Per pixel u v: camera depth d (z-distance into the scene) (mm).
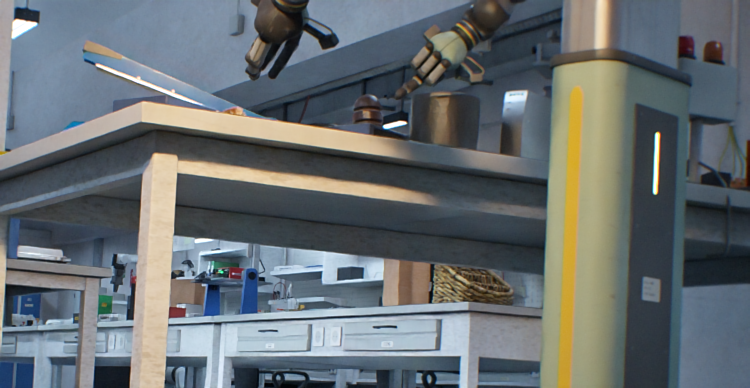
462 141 2548
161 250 2277
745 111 5697
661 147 2194
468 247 3469
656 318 2181
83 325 5198
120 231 18162
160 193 2280
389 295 7458
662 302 2193
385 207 3008
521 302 11289
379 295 13050
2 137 4434
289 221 3270
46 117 12364
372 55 8317
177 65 10099
